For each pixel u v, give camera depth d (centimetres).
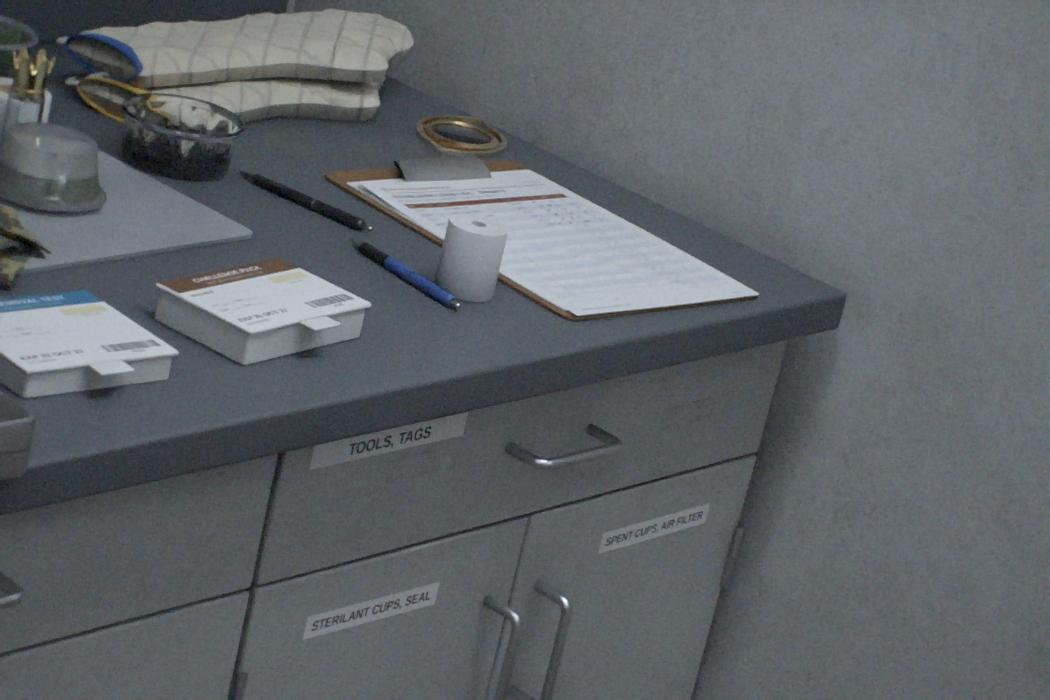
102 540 207.9
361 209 253.8
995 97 252.9
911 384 262.2
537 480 245.2
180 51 263.8
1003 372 256.0
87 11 280.4
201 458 205.2
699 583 271.4
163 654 217.9
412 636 240.7
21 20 274.6
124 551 210.1
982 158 254.5
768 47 267.2
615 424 250.6
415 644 241.5
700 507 266.1
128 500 208.3
